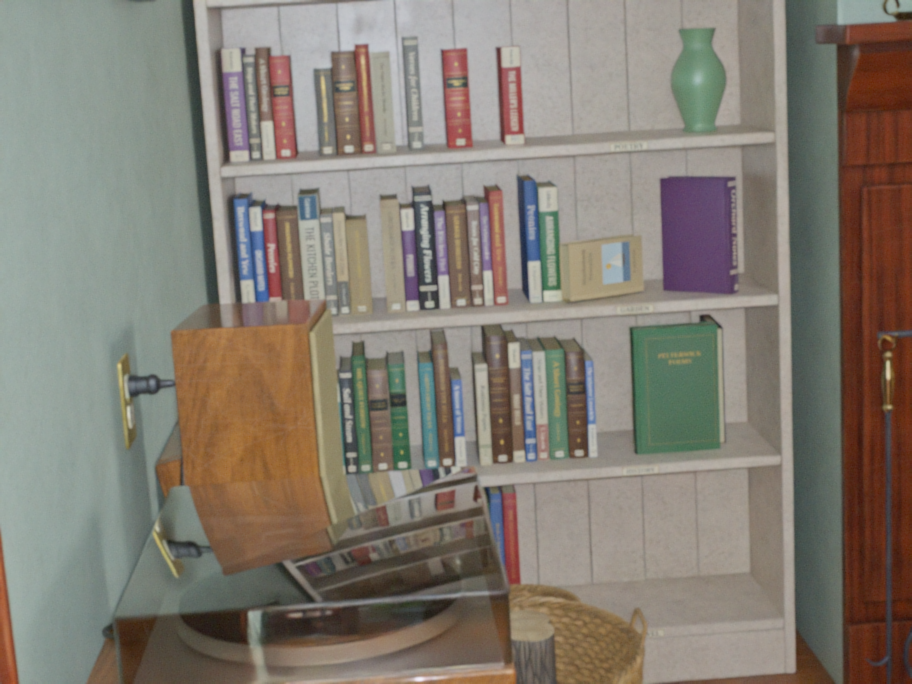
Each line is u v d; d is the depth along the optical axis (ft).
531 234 10.304
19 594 4.599
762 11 10.108
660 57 10.798
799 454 11.050
